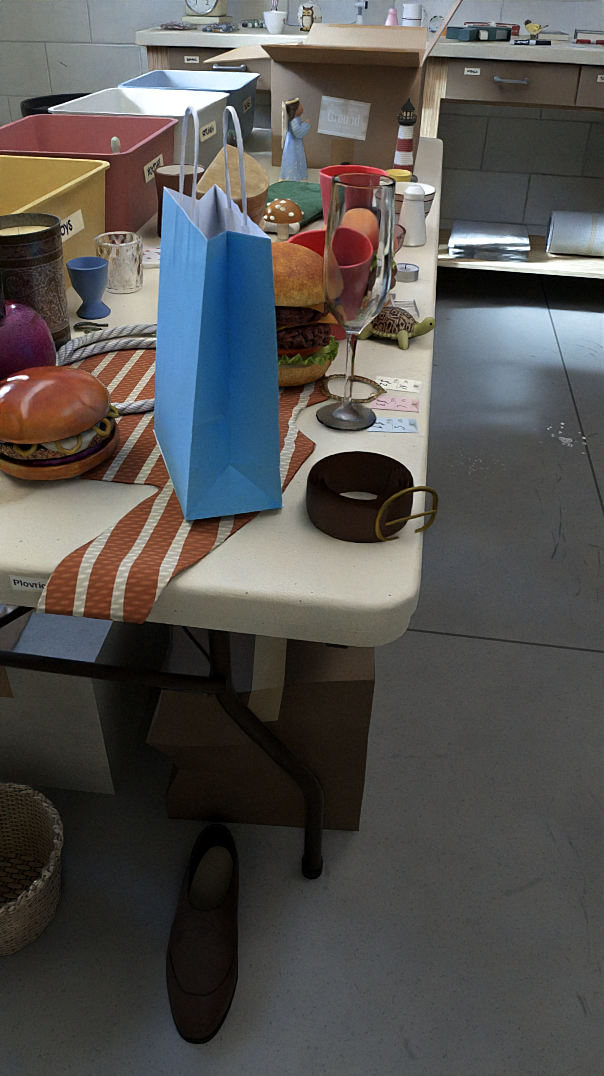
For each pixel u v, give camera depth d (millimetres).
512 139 3181
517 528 1909
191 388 559
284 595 557
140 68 3226
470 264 2983
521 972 1068
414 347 912
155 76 1957
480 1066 973
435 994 1043
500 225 3228
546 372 2635
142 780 1306
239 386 581
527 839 1233
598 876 1184
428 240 1260
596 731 1410
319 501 603
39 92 3334
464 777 1325
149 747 1361
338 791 1185
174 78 1977
